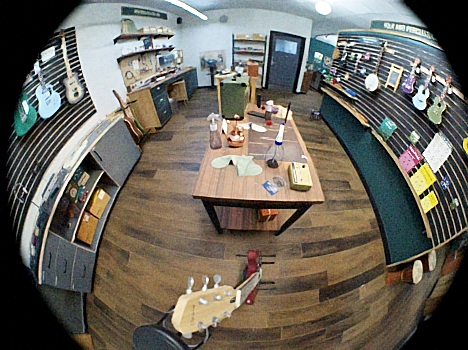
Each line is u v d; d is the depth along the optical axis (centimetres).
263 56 311.1
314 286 80.1
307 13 143.3
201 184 57.1
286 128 89.0
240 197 53.8
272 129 86.8
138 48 126.9
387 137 97.9
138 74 161.1
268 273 91.9
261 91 380.4
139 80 170.7
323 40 361.9
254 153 70.4
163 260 92.3
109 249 84.3
